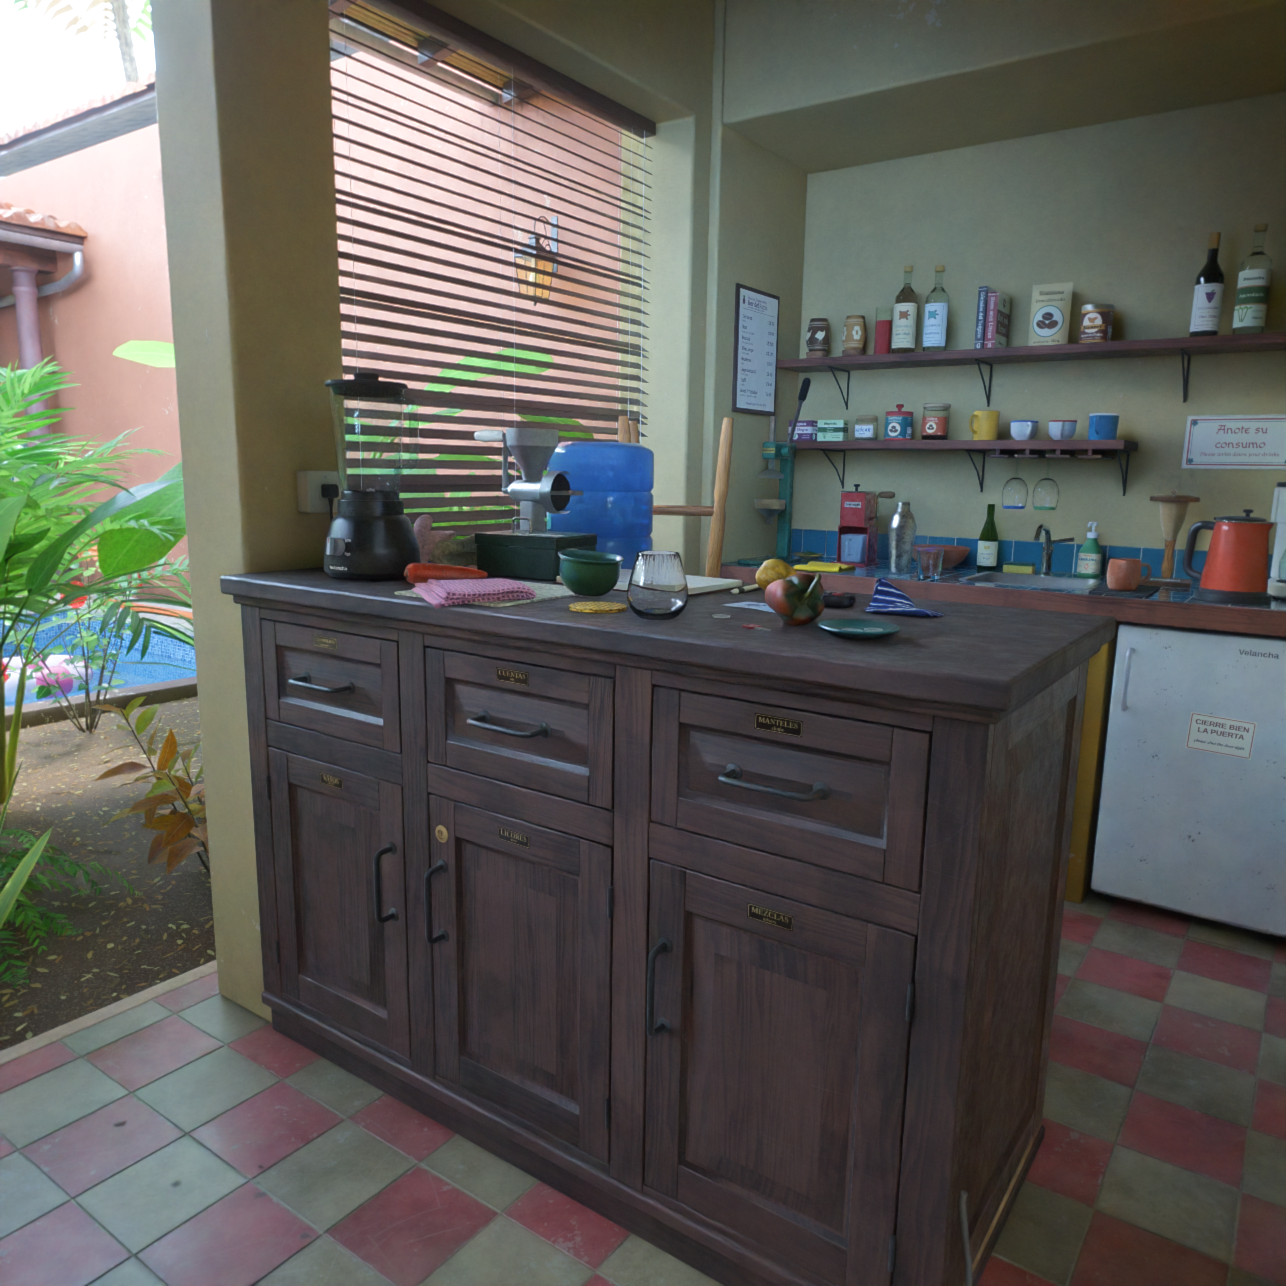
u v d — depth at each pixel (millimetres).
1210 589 2557
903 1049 1223
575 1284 1467
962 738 1123
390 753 1728
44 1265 1484
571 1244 1542
